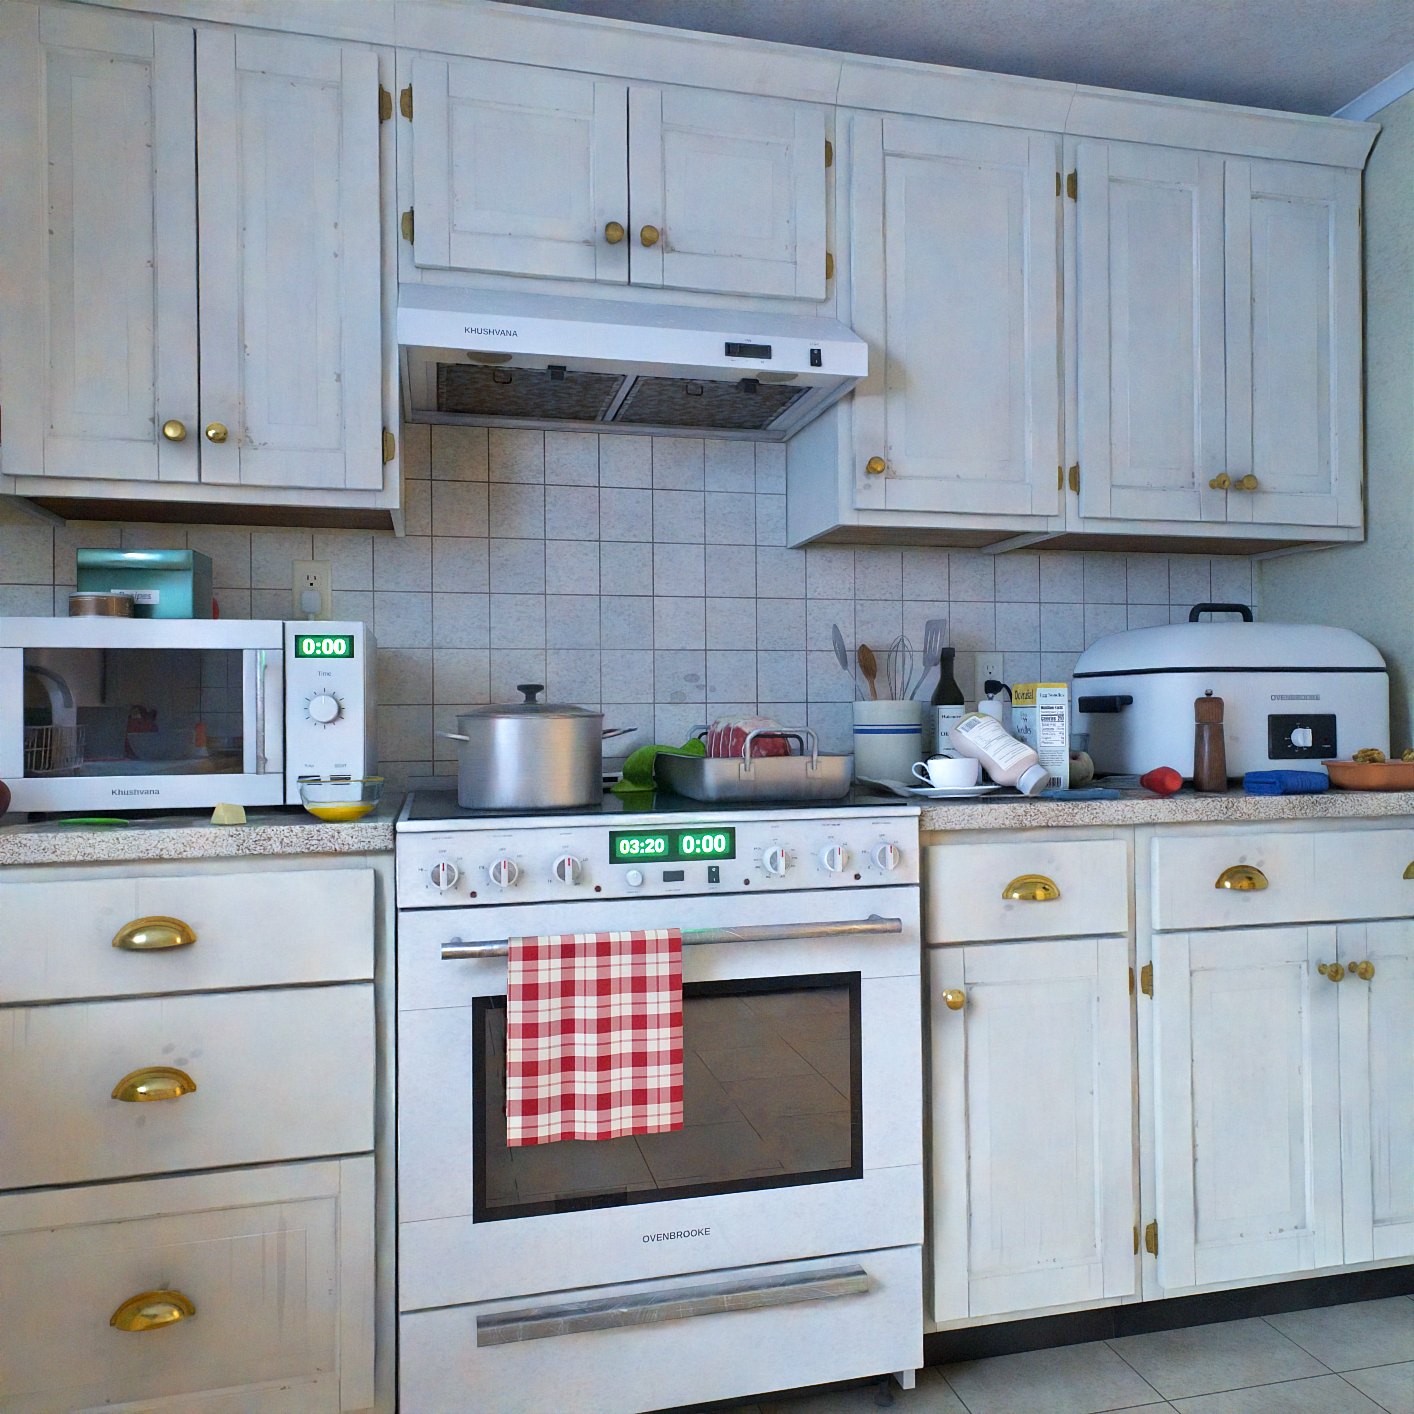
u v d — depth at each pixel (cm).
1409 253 220.0
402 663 211.8
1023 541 223.9
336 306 179.7
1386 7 199.4
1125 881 178.9
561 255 187.6
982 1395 173.0
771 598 229.4
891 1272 165.1
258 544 206.0
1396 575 222.9
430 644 213.1
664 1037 150.2
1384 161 225.8
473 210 184.6
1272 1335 189.5
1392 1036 190.9
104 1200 143.2
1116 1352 184.4
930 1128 171.0
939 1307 170.4
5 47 168.2
